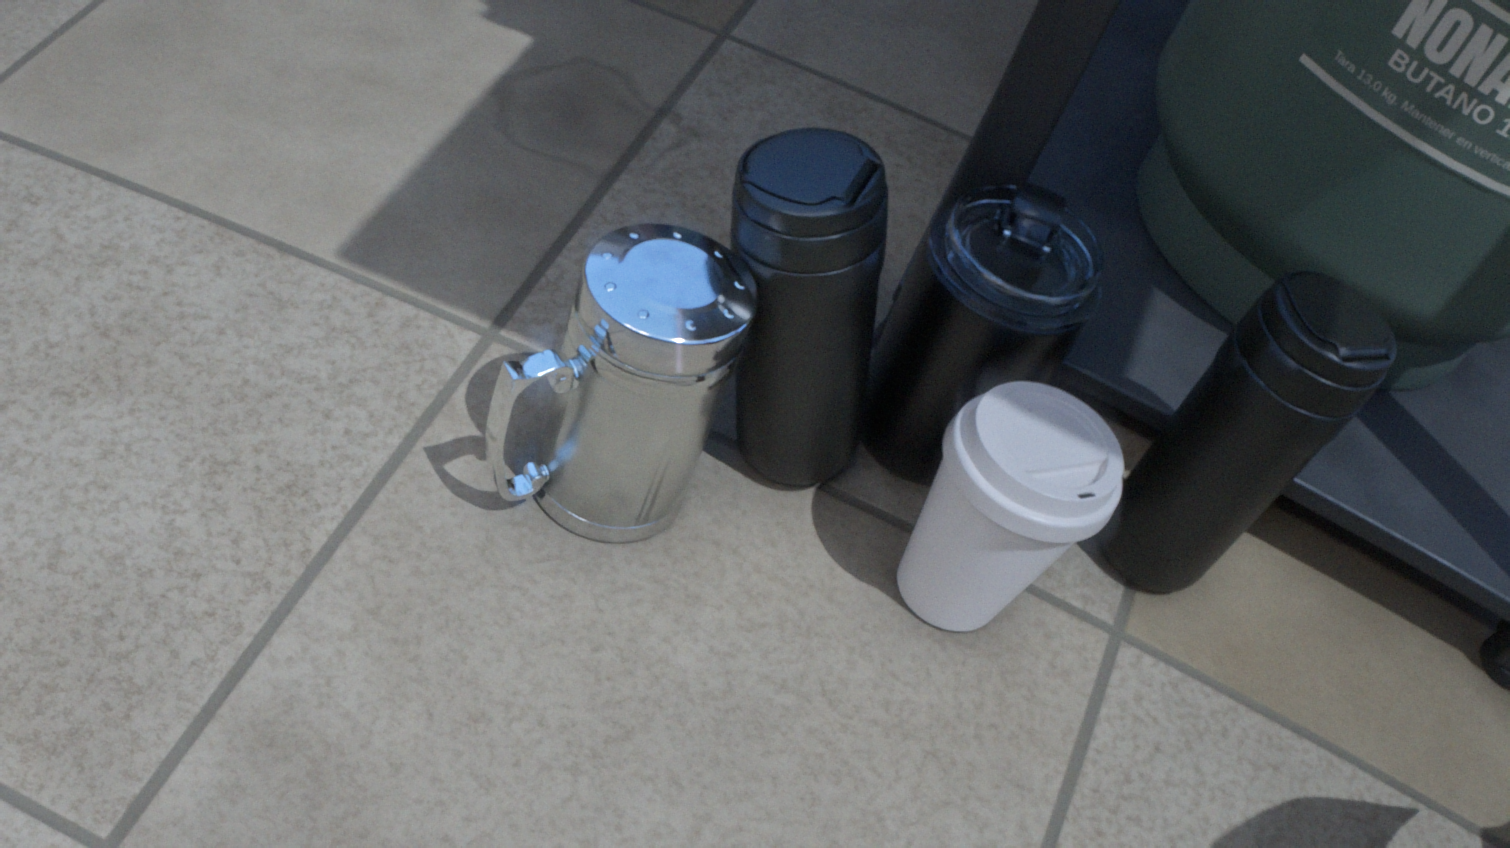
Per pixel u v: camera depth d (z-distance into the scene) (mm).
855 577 753
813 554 758
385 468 763
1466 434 774
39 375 778
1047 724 720
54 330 795
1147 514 723
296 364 794
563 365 654
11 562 720
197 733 682
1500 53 562
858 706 716
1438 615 782
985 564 677
